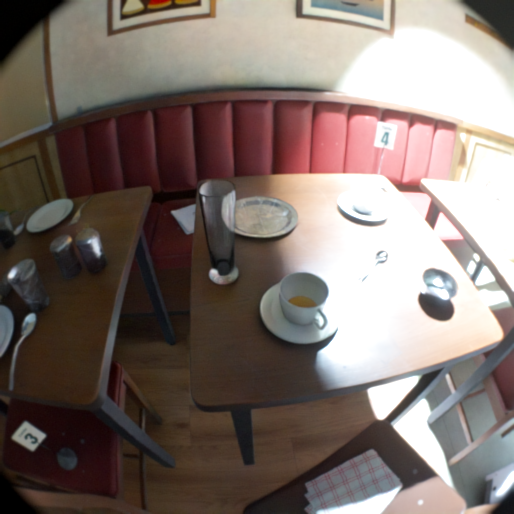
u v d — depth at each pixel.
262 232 0.700
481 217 0.813
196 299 0.553
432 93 1.263
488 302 1.518
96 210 0.793
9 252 0.655
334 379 0.436
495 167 1.303
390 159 1.432
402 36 1.040
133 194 0.853
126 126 1.173
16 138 1.076
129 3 0.799
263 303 0.525
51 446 0.526
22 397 0.372
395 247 0.676
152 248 1.144
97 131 1.153
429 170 1.503
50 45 0.821
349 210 0.756
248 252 0.652
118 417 0.551
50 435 0.552
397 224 0.749
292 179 0.913
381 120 1.320
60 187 1.371
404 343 0.479
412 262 0.637
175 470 0.906
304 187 0.875
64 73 0.961
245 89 1.171
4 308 0.483
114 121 1.157
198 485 0.868
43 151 1.200
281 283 0.495
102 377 0.426
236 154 1.355
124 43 0.952
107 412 0.503
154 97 1.150
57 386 0.393
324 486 0.512
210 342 0.485
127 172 1.310
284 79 1.208
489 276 1.694
